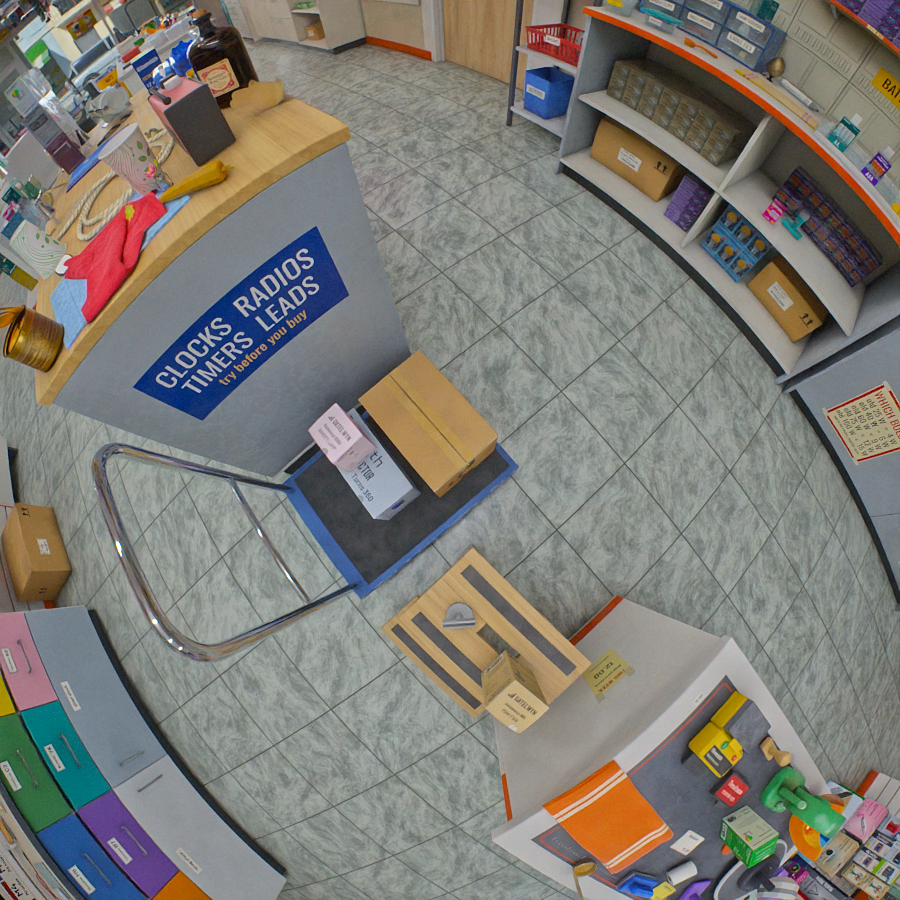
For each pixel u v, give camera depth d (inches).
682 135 38.54
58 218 15.07
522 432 47.82
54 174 69.38
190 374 20.32
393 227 55.67
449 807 36.29
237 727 38.23
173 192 12.79
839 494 45.44
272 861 31.12
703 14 21.31
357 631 42.27
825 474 46.28
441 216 56.15
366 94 68.33
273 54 83.99
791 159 33.16
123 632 40.44
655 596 43.01
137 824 18.62
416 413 34.04
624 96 40.19
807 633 40.40
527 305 52.01
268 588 43.24
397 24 65.70
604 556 44.32
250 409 28.43
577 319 51.56
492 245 54.59
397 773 37.62
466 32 59.74
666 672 23.02
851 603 40.87
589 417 48.28
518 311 51.76
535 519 45.42
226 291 17.93
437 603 27.03
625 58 36.86
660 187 49.44
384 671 41.14
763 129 24.88
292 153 13.87
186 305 16.34
